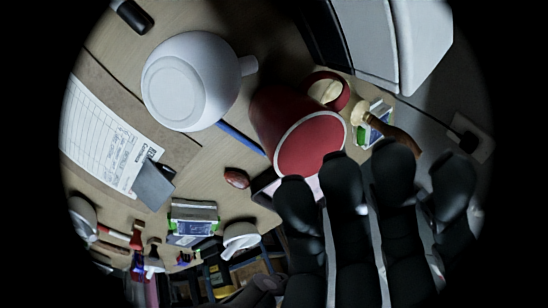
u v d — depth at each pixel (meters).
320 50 0.142
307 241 0.056
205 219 0.232
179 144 0.173
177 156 0.181
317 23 0.109
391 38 0.061
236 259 1.405
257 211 0.343
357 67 0.112
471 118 0.119
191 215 0.224
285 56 0.167
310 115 0.110
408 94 0.080
